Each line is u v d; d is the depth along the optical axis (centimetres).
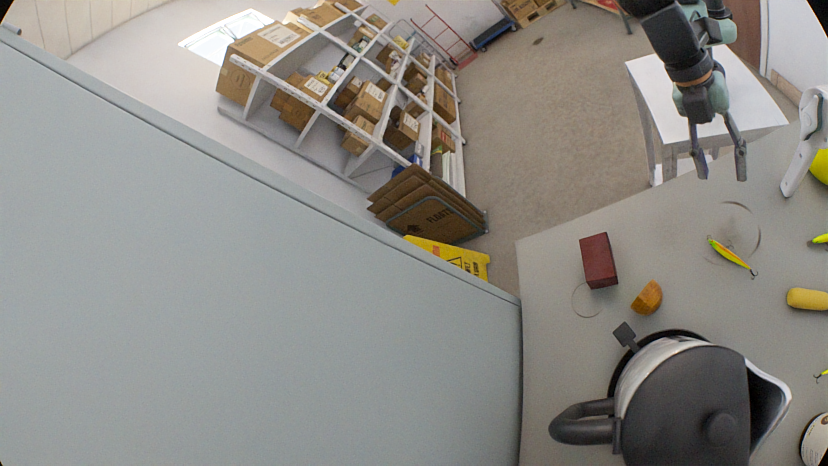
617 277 28.5
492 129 215.8
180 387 9.8
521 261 47.4
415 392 22.7
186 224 13.6
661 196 28.1
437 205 158.3
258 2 159.7
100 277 7.9
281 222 19.5
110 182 9.3
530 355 37.5
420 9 284.9
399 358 23.0
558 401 29.9
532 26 233.1
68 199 6.4
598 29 143.9
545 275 42.0
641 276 27.8
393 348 23.0
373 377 20.3
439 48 345.8
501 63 252.5
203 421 9.9
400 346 23.6
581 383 28.6
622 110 114.3
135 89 73.5
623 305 28.7
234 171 17.4
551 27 201.6
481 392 29.4
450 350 28.2
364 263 24.2
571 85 156.1
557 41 185.9
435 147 226.2
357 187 181.9
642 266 28.2
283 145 147.1
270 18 166.8
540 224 142.3
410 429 20.5
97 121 8.2
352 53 164.2
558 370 32.5
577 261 38.0
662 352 12.5
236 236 16.3
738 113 19.8
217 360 12.4
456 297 32.2
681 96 10.7
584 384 28.2
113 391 6.2
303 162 154.9
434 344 26.8
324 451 14.5
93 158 8.1
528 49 220.7
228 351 13.2
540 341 37.4
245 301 15.4
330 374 17.8
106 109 8.7
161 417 8.0
